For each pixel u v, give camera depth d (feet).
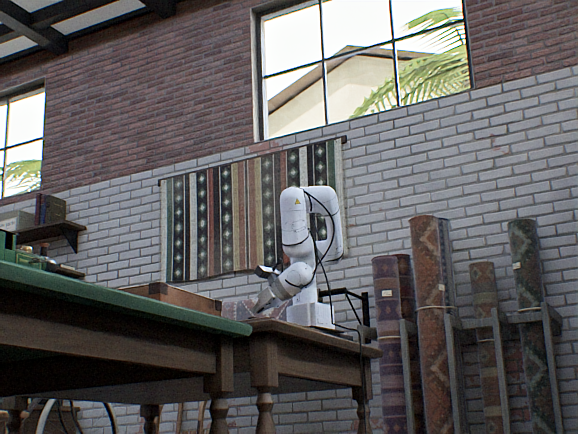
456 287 13.455
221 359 6.109
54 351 4.597
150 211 16.949
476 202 13.626
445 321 11.922
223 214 15.955
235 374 6.827
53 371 6.934
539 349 12.035
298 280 7.772
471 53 14.308
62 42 19.106
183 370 5.786
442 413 11.814
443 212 13.860
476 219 13.551
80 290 4.624
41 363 7.019
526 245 12.482
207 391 6.096
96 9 18.256
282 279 7.837
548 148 13.262
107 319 5.049
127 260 16.930
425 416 13.191
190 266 16.042
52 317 4.612
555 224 12.925
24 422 15.204
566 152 13.098
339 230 8.275
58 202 17.768
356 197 14.715
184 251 16.180
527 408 12.480
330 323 8.279
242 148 16.194
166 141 17.171
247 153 16.100
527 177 13.308
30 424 15.332
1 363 7.245
